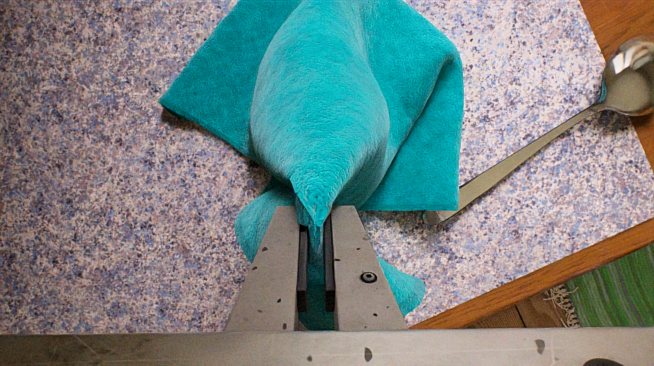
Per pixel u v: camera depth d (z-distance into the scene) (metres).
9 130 0.308
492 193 0.301
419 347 0.052
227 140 0.301
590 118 0.294
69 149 0.308
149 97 0.303
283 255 0.105
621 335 0.054
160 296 0.316
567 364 0.051
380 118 0.176
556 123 0.295
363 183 0.213
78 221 0.313
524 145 0.297
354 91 0.176
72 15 0.299
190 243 0.312
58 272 0.317
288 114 0.165
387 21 0.269
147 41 0.299
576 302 1.063
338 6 0.227
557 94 0.293
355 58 0.202
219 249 0.311
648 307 1.058
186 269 0.314
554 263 0.305
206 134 0.304
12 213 0.314
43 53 0.302
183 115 0.294
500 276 0.306
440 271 0.307
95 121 0.306
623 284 1.053
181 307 0.317
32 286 0.319
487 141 0.298
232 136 0.301
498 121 0.296
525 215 0.302
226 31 0.285
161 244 0.313
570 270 0.305
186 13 0.296
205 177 0.307
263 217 0.149
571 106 0.293
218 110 0.298
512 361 0.051
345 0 0.237
